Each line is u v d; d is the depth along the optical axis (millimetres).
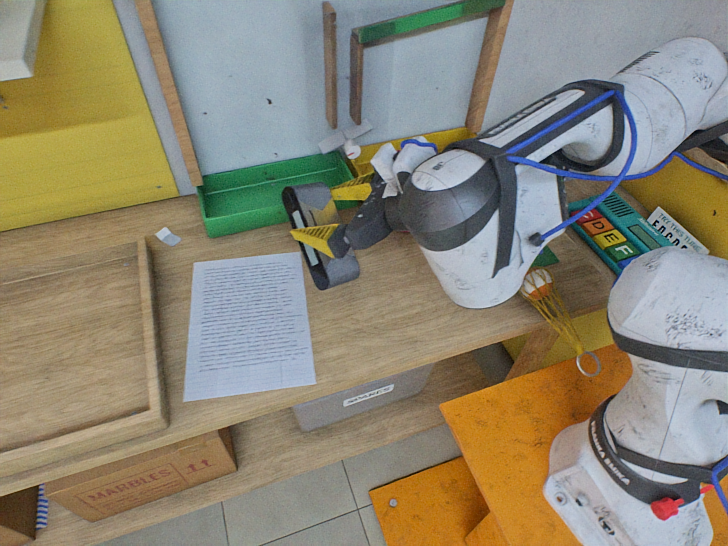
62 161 759
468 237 426
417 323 715
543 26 880
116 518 948
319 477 1258
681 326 382
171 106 709
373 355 677
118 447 585
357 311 726
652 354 409
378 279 768
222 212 851
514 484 644
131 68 691
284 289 750
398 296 747
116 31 649
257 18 691
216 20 674
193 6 651
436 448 1315
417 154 552
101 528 936
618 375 755
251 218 812
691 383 402
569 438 641
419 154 555
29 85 662
